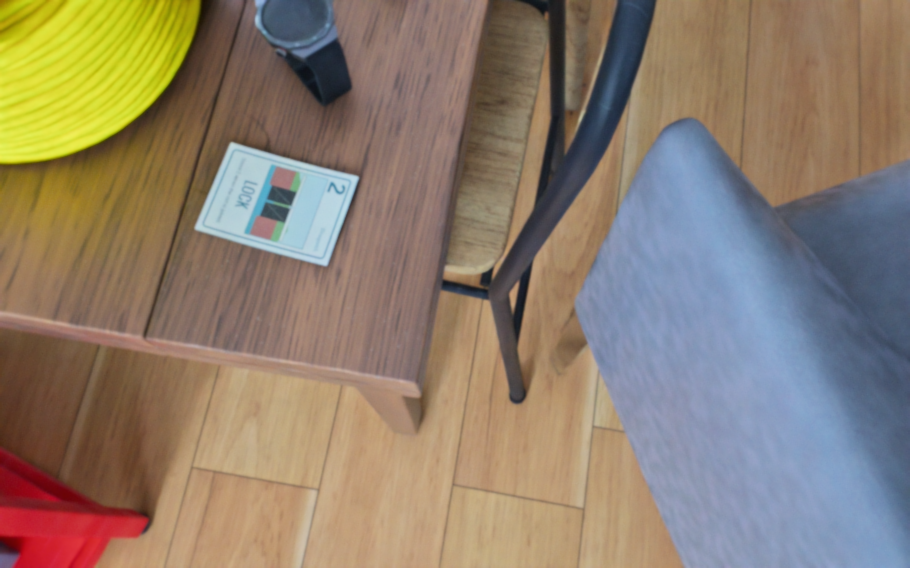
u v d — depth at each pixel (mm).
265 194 497
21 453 1181
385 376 458
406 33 535
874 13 1406
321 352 464
